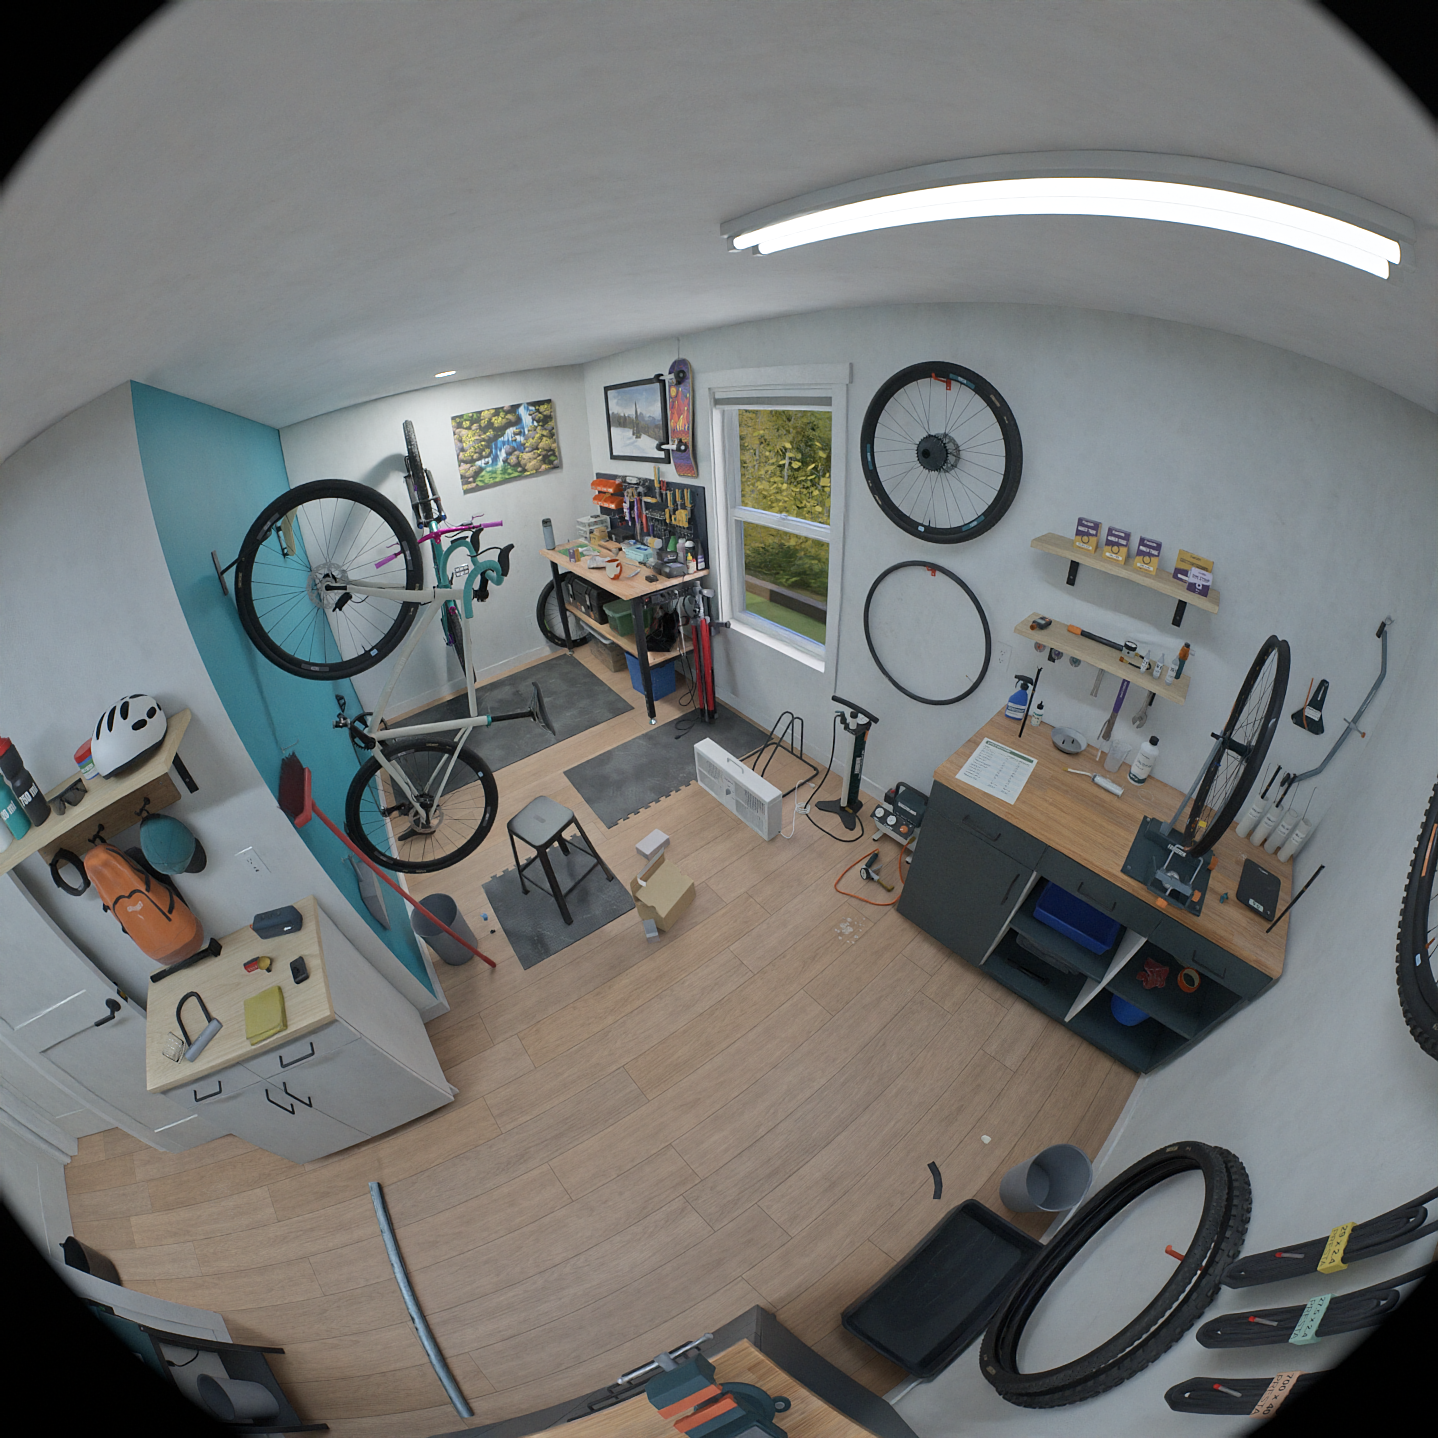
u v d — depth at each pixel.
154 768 0.595
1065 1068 1.396
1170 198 0.273
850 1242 0.987
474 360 2.233
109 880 0.572
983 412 1.556
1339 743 0.870
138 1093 0.541
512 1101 1.412
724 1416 0.196
